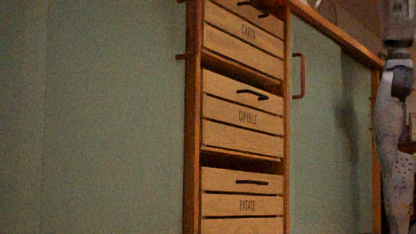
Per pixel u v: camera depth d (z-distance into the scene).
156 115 1.345
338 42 2.305
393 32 2.245
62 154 1.097
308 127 2.030
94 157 1.169
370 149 2.689
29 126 1.007
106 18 1.214
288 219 1.851
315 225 2.051
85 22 1.162
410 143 3.155
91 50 1.173
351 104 2.489
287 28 1.901
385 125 2.137
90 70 1.169
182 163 1.425
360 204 2.537
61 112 1.099
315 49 2.112
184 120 1.444
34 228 1.007
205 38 1.487
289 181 1.868
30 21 1.017
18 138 0.985
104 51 1.205
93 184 1.164
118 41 1.243
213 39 1.520
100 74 1.193
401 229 2.111
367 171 2.637
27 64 1.008
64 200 1.097
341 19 3.881
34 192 1.010
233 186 1.577
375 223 2.675
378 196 2.679
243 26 1.659
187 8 1.468
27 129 1.003
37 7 1.032
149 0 1.339
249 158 1.737
